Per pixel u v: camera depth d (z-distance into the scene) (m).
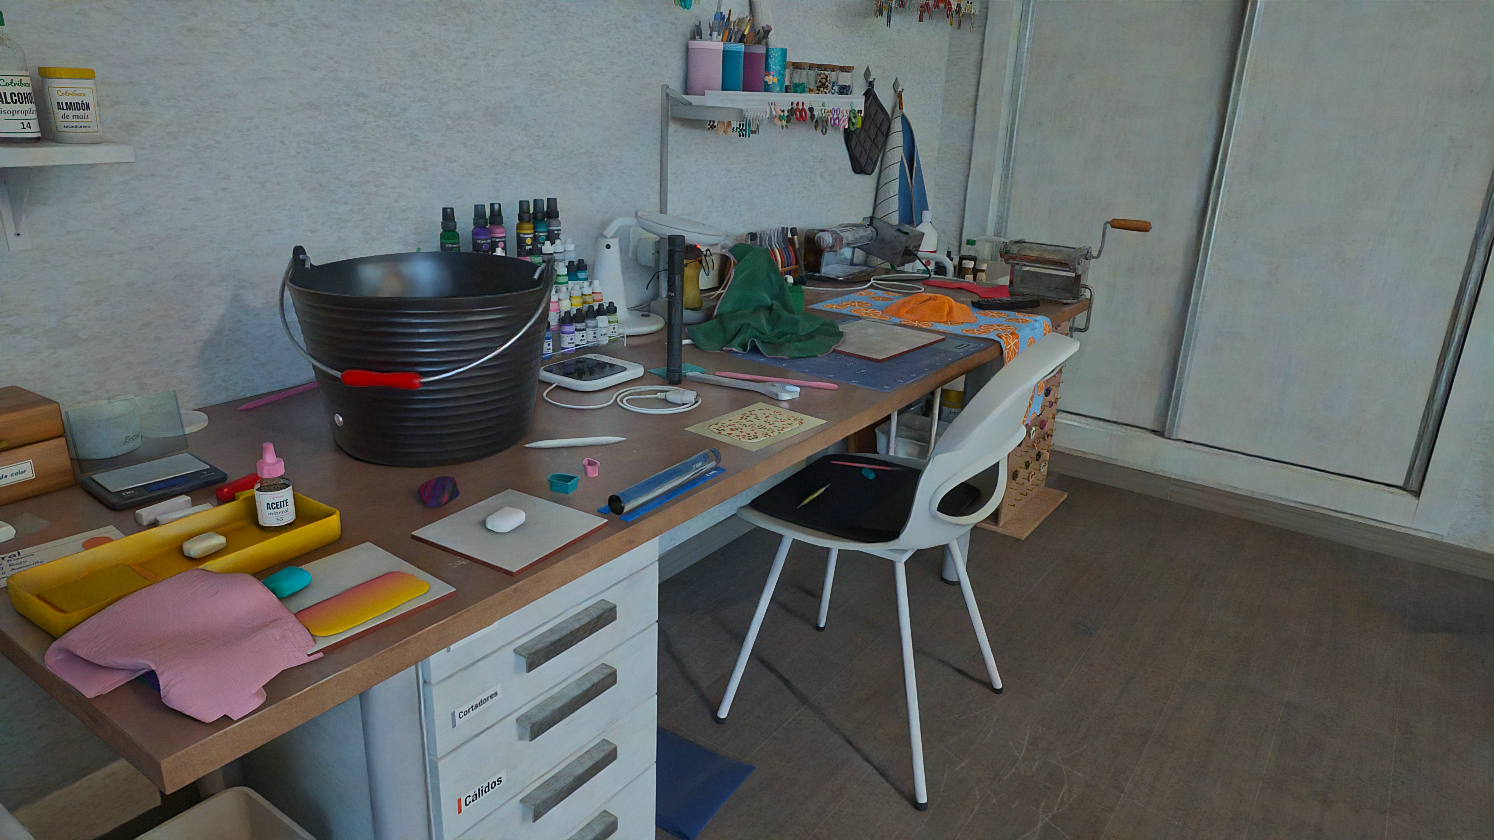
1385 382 2.731
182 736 0.720
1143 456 3.140
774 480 2.875
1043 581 2.570
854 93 2.763
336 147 1.510
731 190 2.382
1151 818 1.734
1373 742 1.967
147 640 0.781
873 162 2.888
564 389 1.562
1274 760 1.901
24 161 1.065
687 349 1.826
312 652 0.818
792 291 1.996
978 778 1.818
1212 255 2.905
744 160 2.399
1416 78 2.524
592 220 2.009
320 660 0.819
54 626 0.823
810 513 1.789
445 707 1.107
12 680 1.298
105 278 1.284
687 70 2.113
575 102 1.898
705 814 1.675
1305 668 2.217
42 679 0.809
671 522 1.151
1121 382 3.193
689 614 2.342
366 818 1.253
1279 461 2.978
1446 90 2.495
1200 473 3.050
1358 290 2.714
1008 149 3.222
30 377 1.238
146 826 1.499
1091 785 1.811
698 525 2.591
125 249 1.296
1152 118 2.944
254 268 1.446
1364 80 2.589
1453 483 2.668
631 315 1.985
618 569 1.318
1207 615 2.431
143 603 0.819
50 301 1.238
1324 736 1.979
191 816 1.252
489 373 1.202
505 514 1.050
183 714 0.744
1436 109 2.516
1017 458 2.839
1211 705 2.067
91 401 1.263
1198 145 2.890
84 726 1.389
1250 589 2.571
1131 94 2.961
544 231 1.800
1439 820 1.757
